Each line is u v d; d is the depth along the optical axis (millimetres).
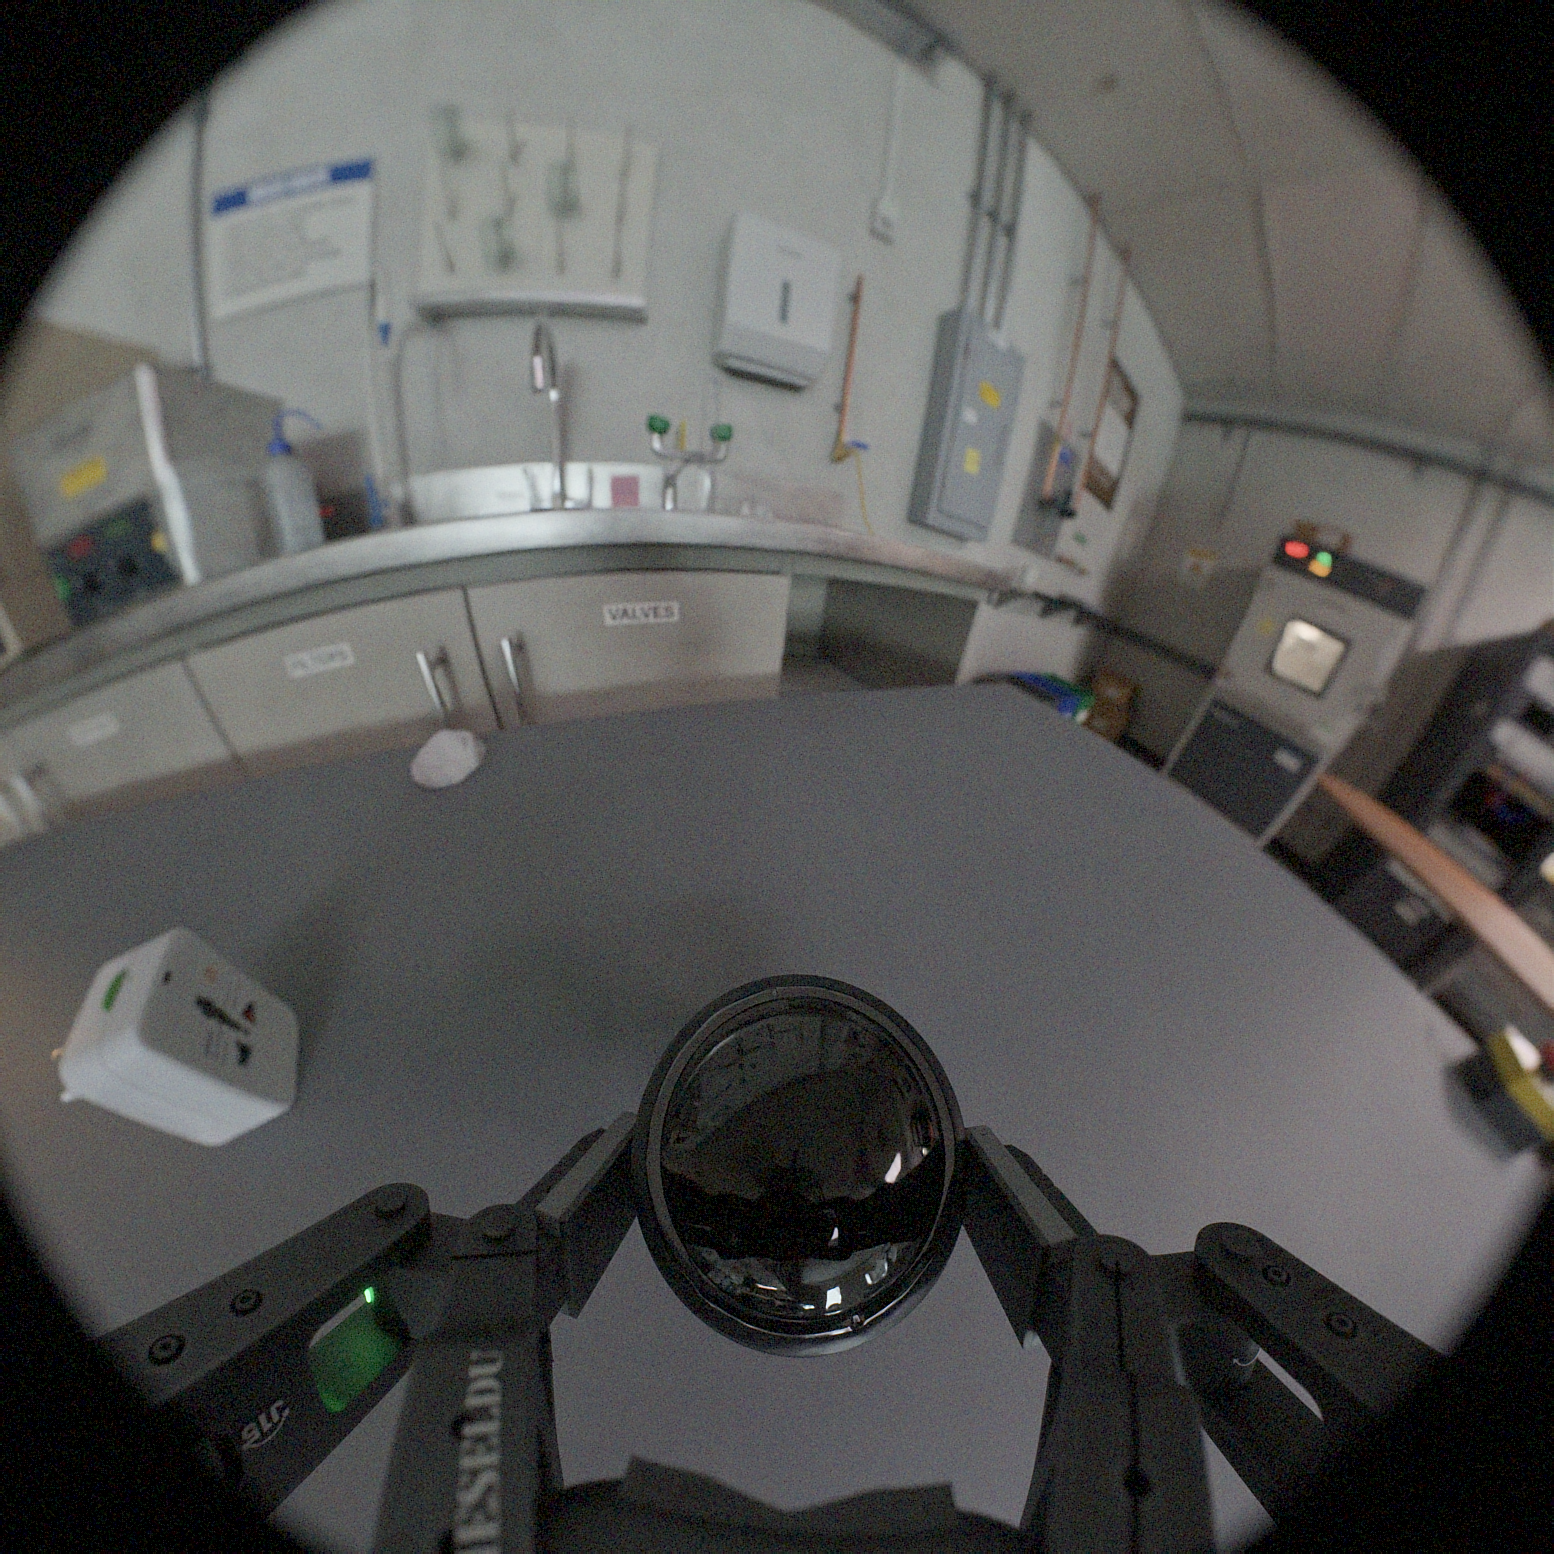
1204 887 198
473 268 309
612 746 286
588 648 378
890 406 844
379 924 127
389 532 211
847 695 429
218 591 131
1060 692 1682
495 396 500
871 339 705
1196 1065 97
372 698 283
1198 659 1678
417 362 378
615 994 132
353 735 287
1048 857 224
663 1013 129
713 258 478
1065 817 266
